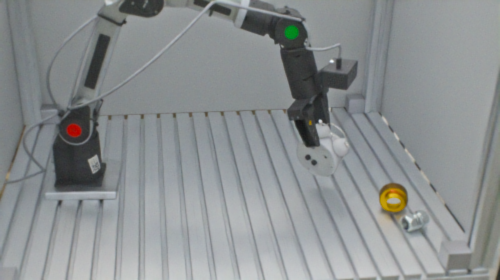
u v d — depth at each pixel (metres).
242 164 1.459
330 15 1.612
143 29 1.573
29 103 1.591
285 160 1.478
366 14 1.622
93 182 1.343
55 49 1.570
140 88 1.640
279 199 1.339
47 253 1.179
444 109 1.322
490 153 1.061
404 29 1.515
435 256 1.205
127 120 1.642
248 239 1.219
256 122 1.670
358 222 1.273
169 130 1.596
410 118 1.502
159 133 1.608
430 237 1.235
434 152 1.379
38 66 1.584
